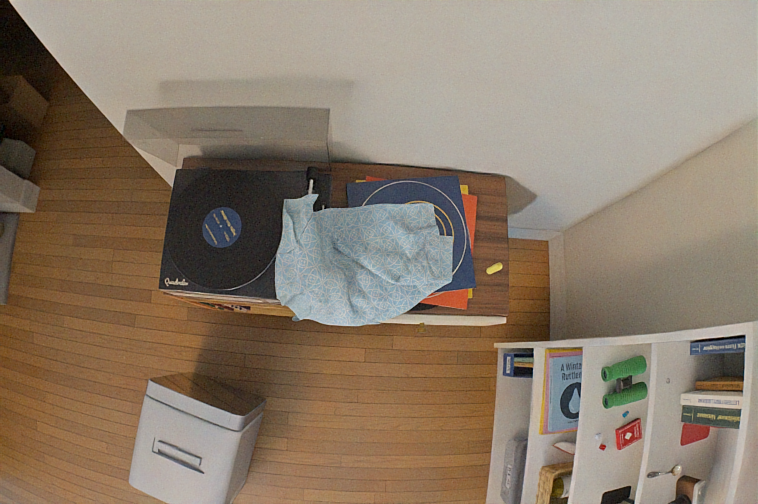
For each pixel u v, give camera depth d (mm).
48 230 1766
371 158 1185
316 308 1027
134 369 1670
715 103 661
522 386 1682
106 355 1671
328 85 835
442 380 1750
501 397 1669
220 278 979
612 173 1123
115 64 713
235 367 1709
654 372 737
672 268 1025
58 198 1803
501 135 993
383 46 701
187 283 996
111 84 783
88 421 1595
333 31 665
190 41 674
